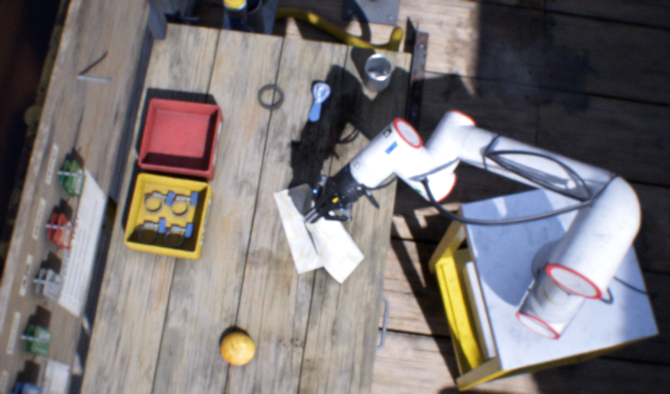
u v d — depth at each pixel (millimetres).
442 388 2822
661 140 3073
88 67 1643
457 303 2747
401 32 2628
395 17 3193
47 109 1483
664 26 3204
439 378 2831
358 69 2182
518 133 3078
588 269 1559
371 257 2045
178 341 1987
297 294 2019
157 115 2141
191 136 2126
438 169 1831
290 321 2001
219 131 2097
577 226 1609
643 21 3210
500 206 2251
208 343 1986
